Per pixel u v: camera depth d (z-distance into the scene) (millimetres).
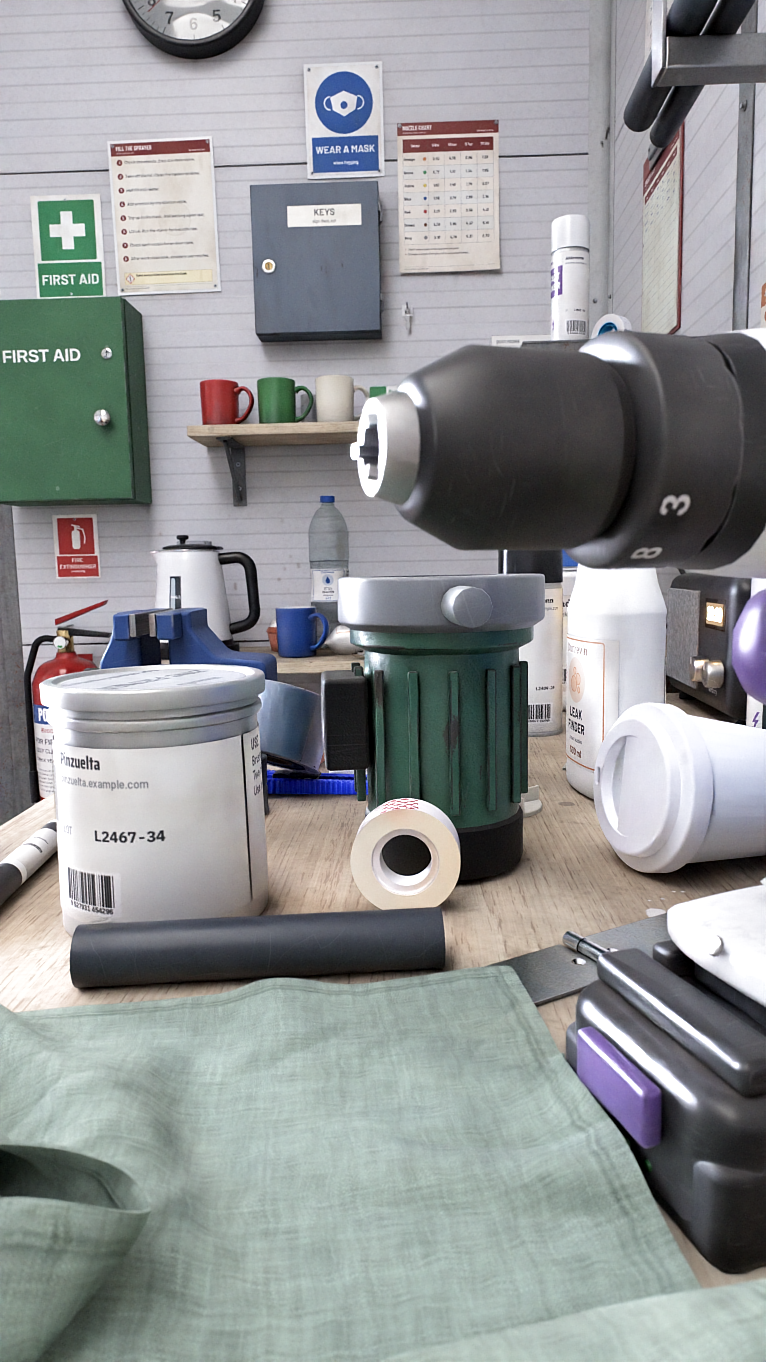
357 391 1858
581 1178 225
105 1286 192
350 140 1789
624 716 488
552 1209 220
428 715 443
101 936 346
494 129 1780
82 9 1775
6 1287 169
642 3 1517
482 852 454
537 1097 264
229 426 1718
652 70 739
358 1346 185
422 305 1831
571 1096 254
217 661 941
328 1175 234
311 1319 192
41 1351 169
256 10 1744
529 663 839
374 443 198
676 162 1319
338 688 455
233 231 1823
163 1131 246
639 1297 196
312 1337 188
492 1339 154
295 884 463
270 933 349
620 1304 164
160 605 1686
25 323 1732
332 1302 196
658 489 186
